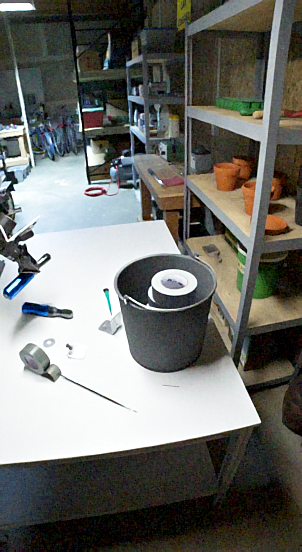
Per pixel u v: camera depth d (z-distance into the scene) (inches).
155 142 115.14
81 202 169.16
